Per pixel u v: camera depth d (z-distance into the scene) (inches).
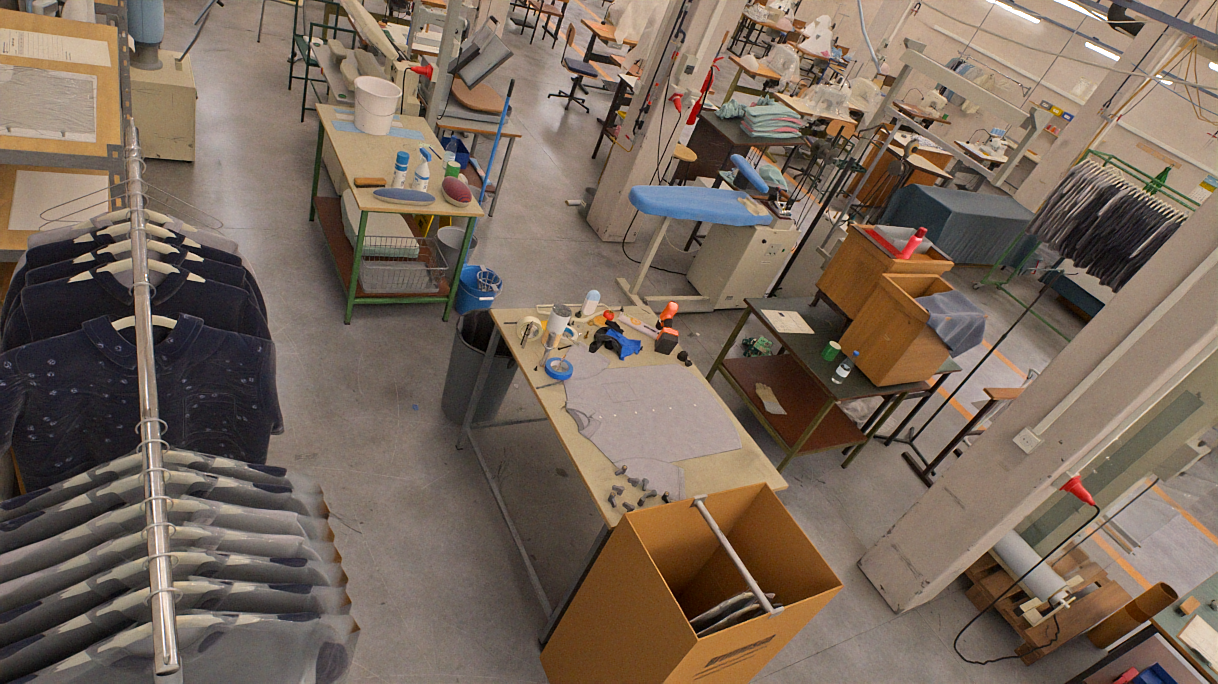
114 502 43.93
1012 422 126.06
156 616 35.14
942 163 357.83
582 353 121.32
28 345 51.49
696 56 198.87
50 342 51.97
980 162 428.18
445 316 171.77
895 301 150.44
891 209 319.03
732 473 110.60
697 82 206.66
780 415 169.85
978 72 512.17
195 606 41.14
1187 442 133.19
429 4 277.56
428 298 166.22
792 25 558.46
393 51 175.74
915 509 143.17
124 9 134.36
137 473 46.38
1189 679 147.11
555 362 115.93
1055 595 147.08
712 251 220.69
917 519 142.90
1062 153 343.59
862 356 158.13
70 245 60.70
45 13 103.86
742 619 94.80
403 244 172.09
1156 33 308.52
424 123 180.36
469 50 194.56
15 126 73.70
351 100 175.77
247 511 46.96
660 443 110.05
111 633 39.47
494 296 174.98
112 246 59.64
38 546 40.96
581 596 101.45
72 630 37.97
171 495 46.69
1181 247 103.85
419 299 164.75
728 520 109.24
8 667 37.66
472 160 226.37
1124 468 141.71
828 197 215.28
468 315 142.57
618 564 92.89
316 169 177.27
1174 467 134.57
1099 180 273.91
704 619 91.15
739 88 405.87
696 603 120.42
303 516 53.29
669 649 84.55
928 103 477.72
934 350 155.84
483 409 144.97
